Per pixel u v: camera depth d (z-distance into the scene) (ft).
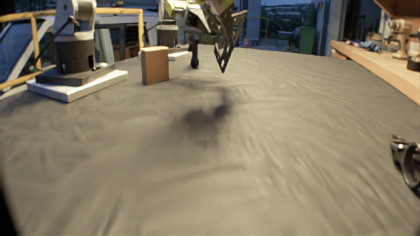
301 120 1.210
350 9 28.379
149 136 0.978
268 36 76.067
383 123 1.202
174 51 2.722
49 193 0.608
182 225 0.565
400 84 2.286
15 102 1.225
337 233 0.545
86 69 1.534
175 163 0.809
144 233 0.533
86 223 0.536
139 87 1.624
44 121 1.033
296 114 1.285
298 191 0.697
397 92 1.837
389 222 0.560
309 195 0.680
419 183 0.627
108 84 1.598
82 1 1.428
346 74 2.404
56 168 0.720
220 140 0.975
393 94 1.770
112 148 0.872
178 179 0.730
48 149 0.818
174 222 0.572
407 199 0.634
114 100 1.359
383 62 3.245
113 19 11.412
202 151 0.889
